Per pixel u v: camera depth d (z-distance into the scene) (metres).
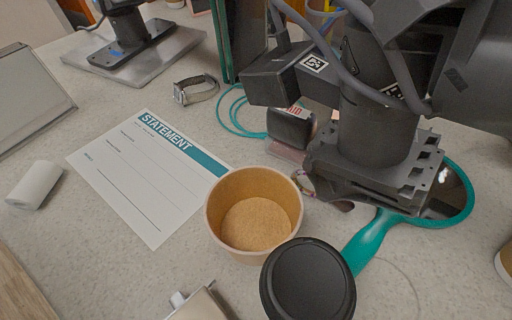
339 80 0.200
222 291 0.268
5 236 0.315
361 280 0.270
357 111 0.179
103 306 0.264
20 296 0.959
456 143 0.379
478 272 0.272
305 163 0.228
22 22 1.555
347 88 0.177
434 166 0.204
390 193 0.195
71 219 0.325
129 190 0.347
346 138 0.204
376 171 0.203
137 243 0.302
